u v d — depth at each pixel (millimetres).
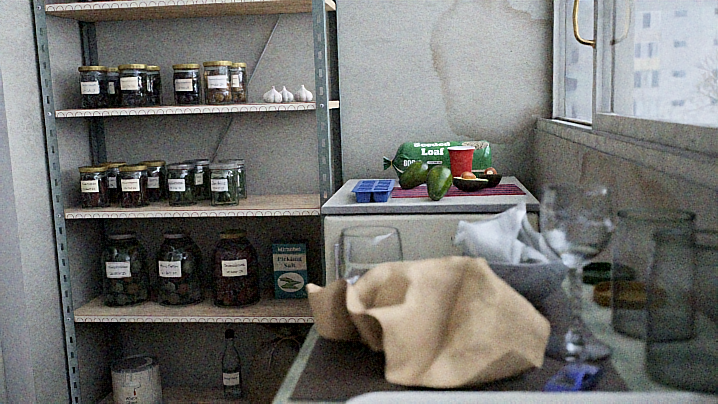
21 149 2007
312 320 2112
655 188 1015
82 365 2330
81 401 2228
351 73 2297
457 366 635
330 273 1793
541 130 2153
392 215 1760
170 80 2364
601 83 1448
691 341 723
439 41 2252
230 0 1996
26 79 2037
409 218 1752
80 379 2316
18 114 1995
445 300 717
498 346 647
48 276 2135
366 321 645
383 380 644
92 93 2145
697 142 892
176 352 2509
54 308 2166
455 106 2277
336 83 2300
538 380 634
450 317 706
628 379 634
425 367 661
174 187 2161
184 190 2164
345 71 2298
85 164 2371
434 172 1792
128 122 2402
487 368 596
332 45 2284
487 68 2249
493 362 594
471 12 2228
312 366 683
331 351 722
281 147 2358
